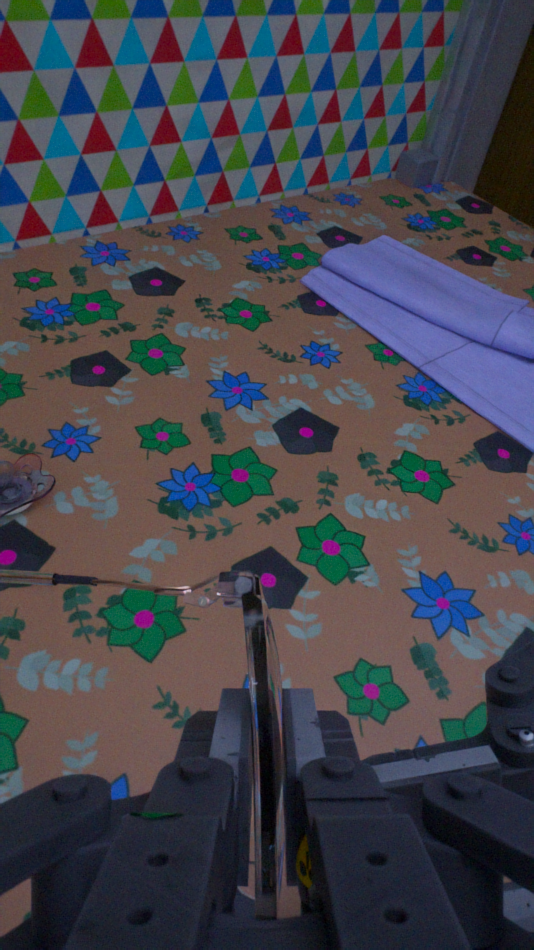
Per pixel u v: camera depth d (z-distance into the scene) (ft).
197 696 1.201
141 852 0.247
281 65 2.285
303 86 2.392
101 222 2.267
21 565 1.340
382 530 1.534
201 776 0.334
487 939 0.305
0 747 1.096
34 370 1.754
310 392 1.847
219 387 1.808
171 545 1.424
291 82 2.352
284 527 1.500
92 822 0.308
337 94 2.505
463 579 1.467
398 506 1.593
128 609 1.304
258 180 2.548
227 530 1.472
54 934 0.303
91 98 1.980
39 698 1.160
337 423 1.772
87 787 0.327
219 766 0.349
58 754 1.101
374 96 2.617
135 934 0.205
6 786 1.057
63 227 2.196
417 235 2.613
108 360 1.824
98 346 1.860
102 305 1.999
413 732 1.210
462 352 2.059
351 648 1.311
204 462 1.606
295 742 0.386
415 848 0.249
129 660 1.231
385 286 2.188
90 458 1.565
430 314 2.130
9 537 1.382
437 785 0.329
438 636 1.357
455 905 0.304
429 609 1.400
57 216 2.159
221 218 2.488
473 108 2.810
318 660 1.283
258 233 2.446
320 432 1.738
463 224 2.741
